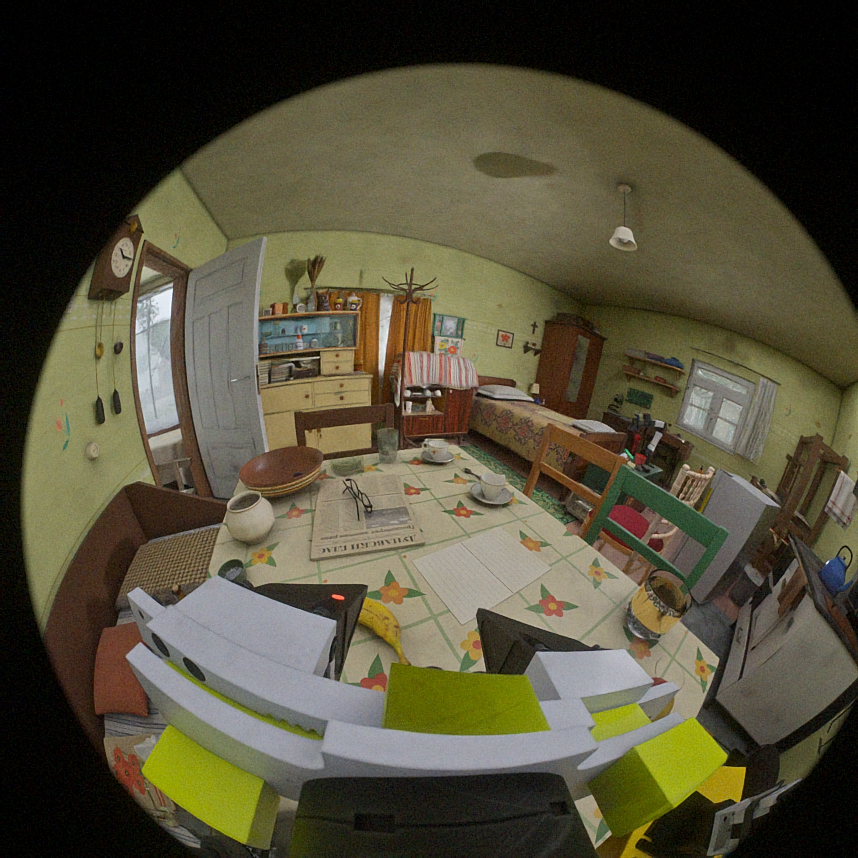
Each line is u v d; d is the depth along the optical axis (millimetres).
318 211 1042
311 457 639
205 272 660
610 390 3591
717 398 2145
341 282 1890
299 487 519
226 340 995
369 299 2111
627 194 570
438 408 2940
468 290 2583
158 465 1144
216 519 830
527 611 370
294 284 1649
